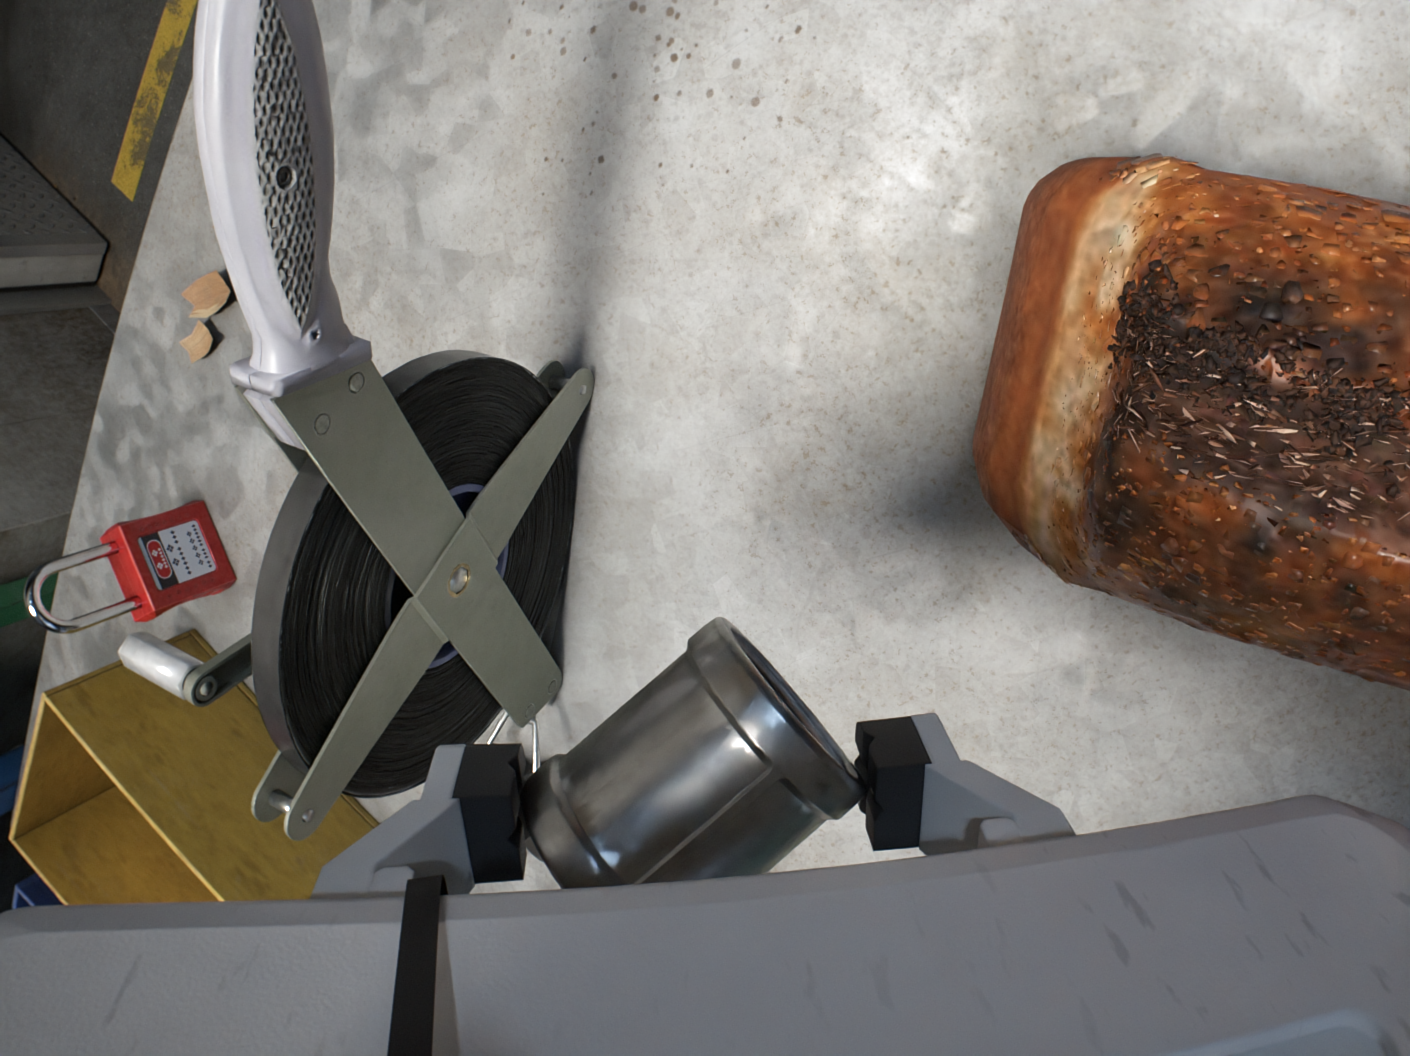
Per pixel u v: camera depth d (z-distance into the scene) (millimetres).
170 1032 88
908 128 285
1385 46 241
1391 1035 95
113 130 1468
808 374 309
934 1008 100
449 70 329
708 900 115
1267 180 187
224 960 98
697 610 338
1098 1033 97
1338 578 161
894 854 333
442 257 344
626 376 329
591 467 340
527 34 316
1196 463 168
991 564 302
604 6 307
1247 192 183
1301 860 122
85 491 440
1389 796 277
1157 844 126
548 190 325
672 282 317
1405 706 271
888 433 305
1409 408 149
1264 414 163
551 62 316
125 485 428
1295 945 108
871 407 305
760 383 314
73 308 1472
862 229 295
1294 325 161
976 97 277
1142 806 302
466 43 325
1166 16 257
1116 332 193
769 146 299
